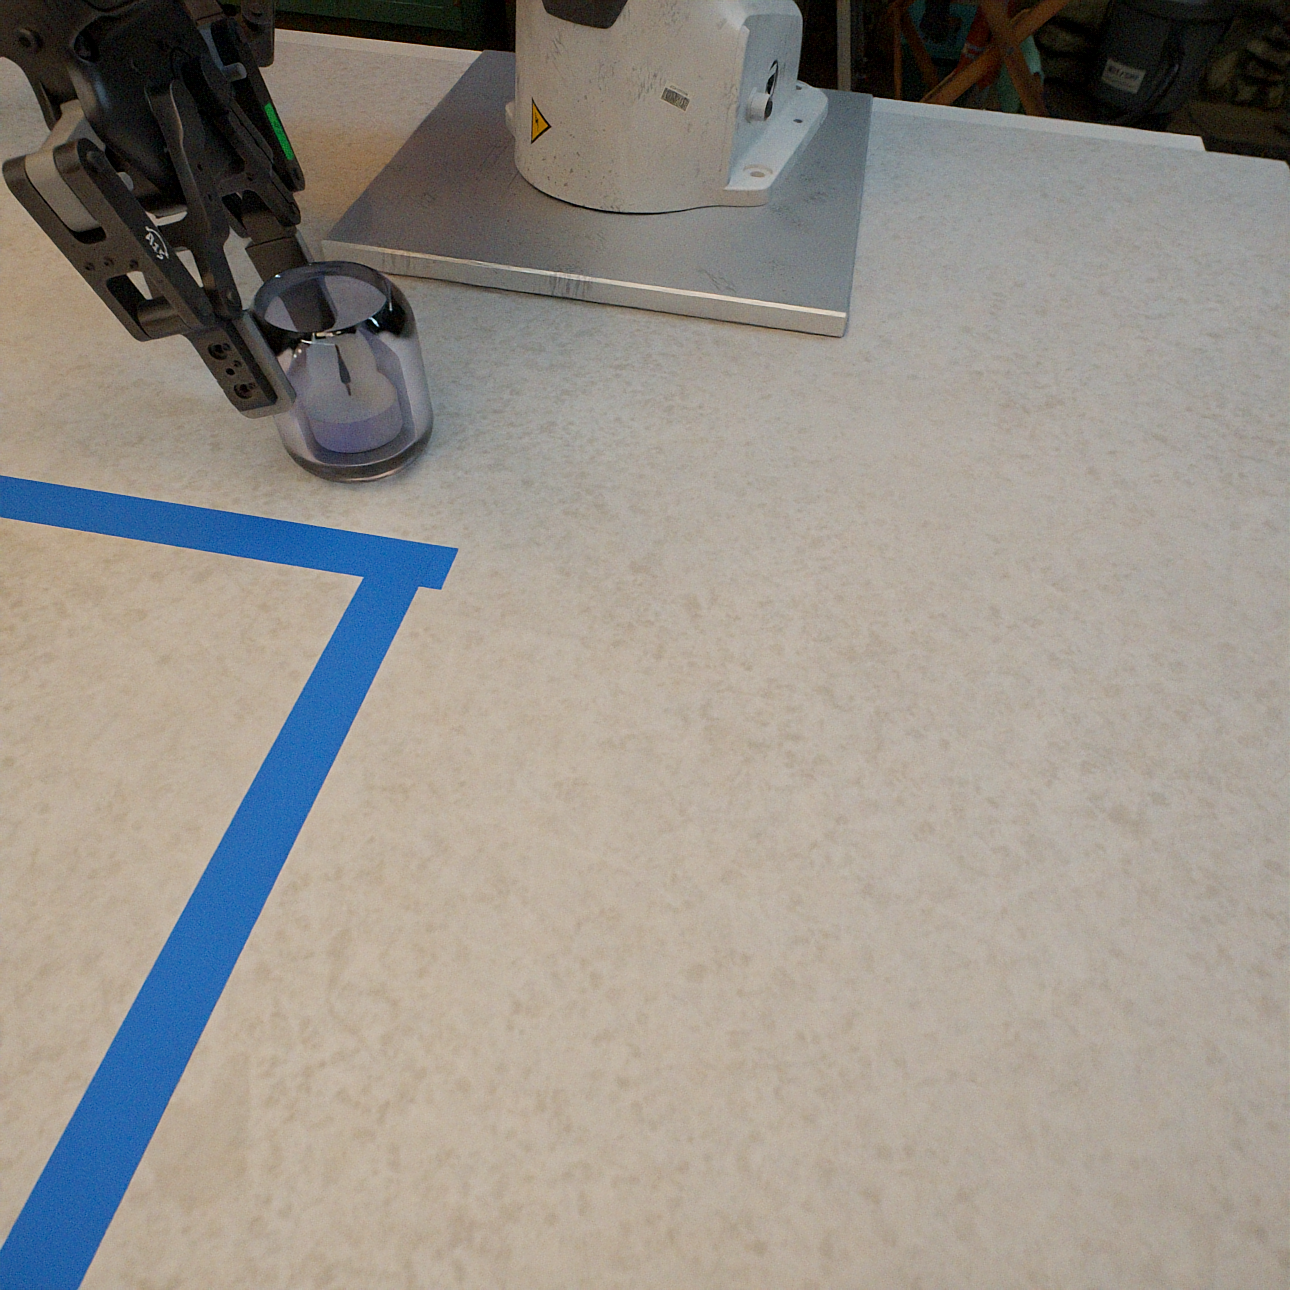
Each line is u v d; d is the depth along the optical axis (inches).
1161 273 20.01
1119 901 10.89
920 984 10.20
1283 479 15.81
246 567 13.75
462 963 10.18
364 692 12.39
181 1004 9.79
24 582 13.43
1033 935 10.59
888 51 118.20
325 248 18.73
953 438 16.20
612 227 19.33
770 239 19.23
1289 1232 8.81
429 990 9.99
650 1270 8.47
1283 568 14.46
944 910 10.75
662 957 10.30
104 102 10.03
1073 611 13.74
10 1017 9.66
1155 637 13.48
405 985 10.01
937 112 25.25
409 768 11.70
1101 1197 8.95
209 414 15.96
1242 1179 9.09
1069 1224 8.80
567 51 18.04
